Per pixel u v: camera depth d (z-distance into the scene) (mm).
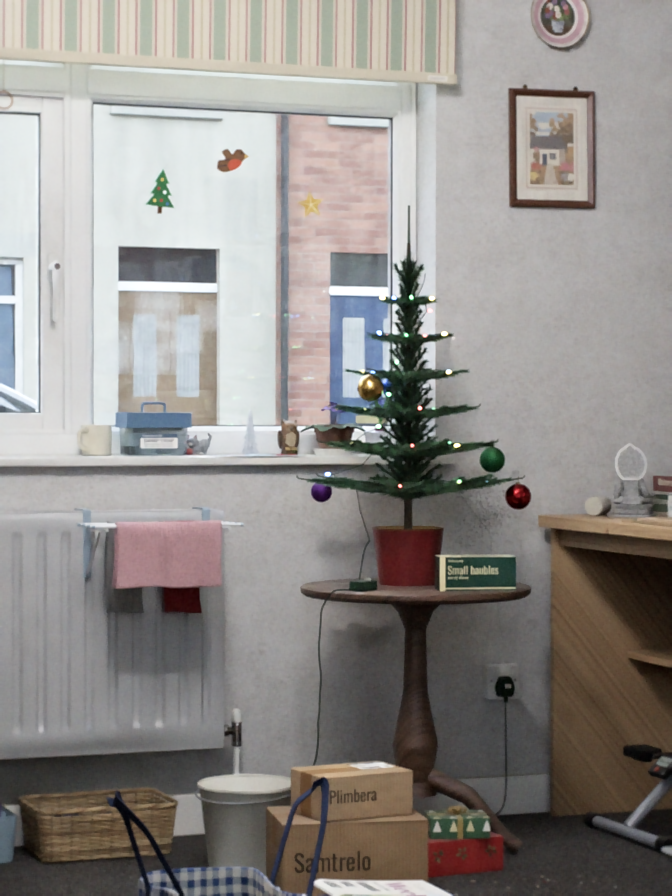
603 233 5623
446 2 5399
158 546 4916
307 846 4474
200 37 5193
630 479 5409
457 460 5494
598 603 5551
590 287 5612
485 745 5528
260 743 5329
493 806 5521
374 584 4907
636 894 4619
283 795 4758
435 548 5056
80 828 4932
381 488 4952
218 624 5175
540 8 5541
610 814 5545
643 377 5666
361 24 5326
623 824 5243
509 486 5543
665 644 5616
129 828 3231
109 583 5034
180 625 5154
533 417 5563
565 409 5593
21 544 5019
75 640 5060
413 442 5046
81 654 5065
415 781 5027
